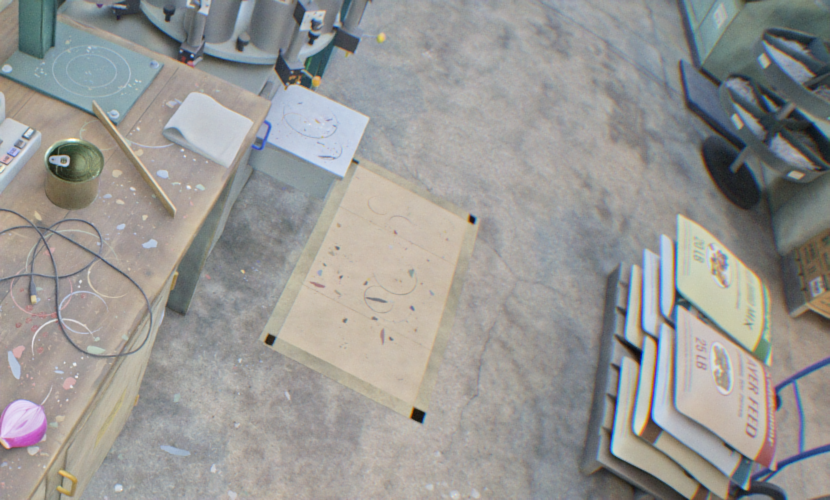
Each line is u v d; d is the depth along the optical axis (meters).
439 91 2.950
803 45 2.418
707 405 1.590
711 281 1.808
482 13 3.312
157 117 1.526
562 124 2.910
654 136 2.950
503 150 2.786
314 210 2.566
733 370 1.626
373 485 2.039
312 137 2.039
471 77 3.022
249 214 2.545
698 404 1.601
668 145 2.929
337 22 1.779
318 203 2.584
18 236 1.356
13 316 1.268
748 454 1.543
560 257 2.504
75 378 1.210
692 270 1.845
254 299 2.364
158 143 1.487
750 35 2.890
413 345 2.287
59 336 1.250
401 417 2.154
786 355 2.286
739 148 3.020
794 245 2.521
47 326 1.260
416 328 2.321
